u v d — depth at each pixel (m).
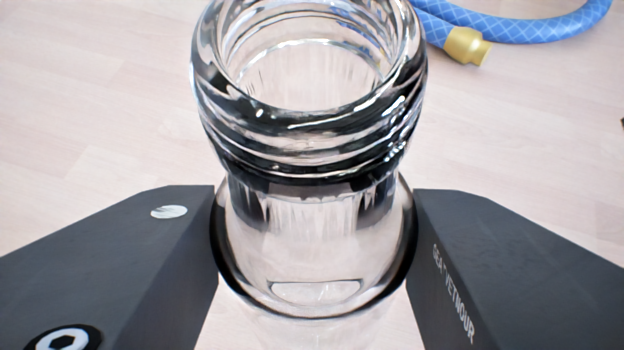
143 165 0.291
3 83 0.321
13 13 0.360
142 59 0.341
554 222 0.286
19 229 0.263
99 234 0.089
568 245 0.087
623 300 0.070
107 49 0.345
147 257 0.080
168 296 0.081
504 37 0.365
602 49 0.379
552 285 0.074
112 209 0.101
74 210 0.271
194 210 0.100
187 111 0.317
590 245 0.279
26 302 0.068
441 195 0.110
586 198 0.298
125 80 0.329
